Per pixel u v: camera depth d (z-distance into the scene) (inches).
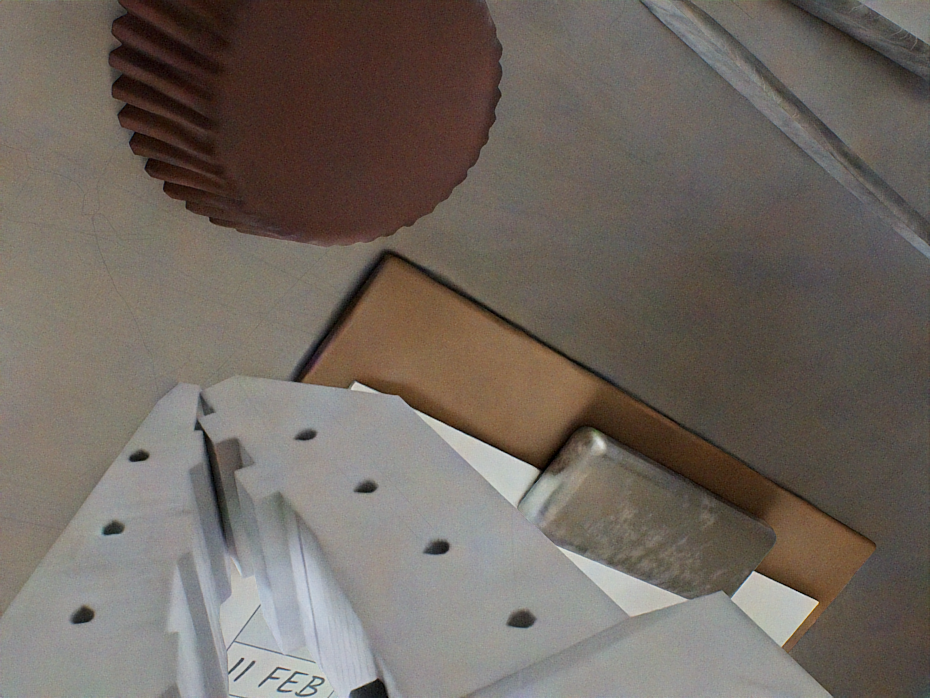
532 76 8.90
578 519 10.83
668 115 9.71
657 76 9.45
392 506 3.48
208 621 3.58
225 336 8.80
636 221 10.14
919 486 14.78
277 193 7.16
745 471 12.50
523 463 10.73
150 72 7.03
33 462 8.57
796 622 14.63
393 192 7.55
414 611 3.06
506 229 9.53
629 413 11.13
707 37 9.05
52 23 7.07
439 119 7.43
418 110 7.33
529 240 9.70
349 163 7.29
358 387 9.39
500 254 9.63
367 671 3.14
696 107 9.81
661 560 11.79
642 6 9.03
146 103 7.16
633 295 10.58
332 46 6.84
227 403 4.11
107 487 3.71
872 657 16.67
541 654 2.87
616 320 10.64
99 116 7.51
